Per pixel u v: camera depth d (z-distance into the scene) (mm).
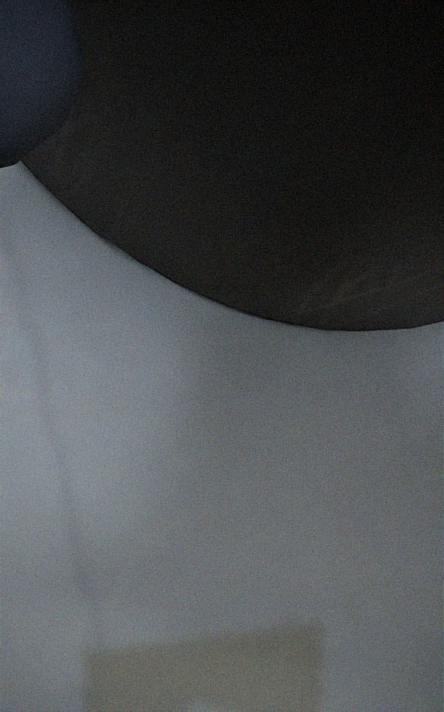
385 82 188
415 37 178
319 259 238
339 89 194
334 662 248
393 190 211
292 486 258
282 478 258
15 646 224
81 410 246
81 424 245
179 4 198
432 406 279
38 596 229
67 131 240
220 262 248
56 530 235
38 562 232
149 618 236
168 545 243
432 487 271
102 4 210
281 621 246
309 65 192
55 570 232
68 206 257
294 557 252
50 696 223
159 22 204
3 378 242
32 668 224
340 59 188
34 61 57
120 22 210
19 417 240
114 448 246
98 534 238
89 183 247
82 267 257
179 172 229
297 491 258
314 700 243
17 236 254
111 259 260
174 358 258
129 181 239
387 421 273
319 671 246
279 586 249
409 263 234
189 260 252
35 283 251
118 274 260
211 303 266
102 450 244
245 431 258
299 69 194
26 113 58
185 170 228
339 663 248
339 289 249
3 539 230
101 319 254
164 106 218
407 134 196
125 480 244
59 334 250
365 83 190
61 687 225
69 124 238
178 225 243
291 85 198
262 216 230
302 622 248
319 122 202
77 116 235
